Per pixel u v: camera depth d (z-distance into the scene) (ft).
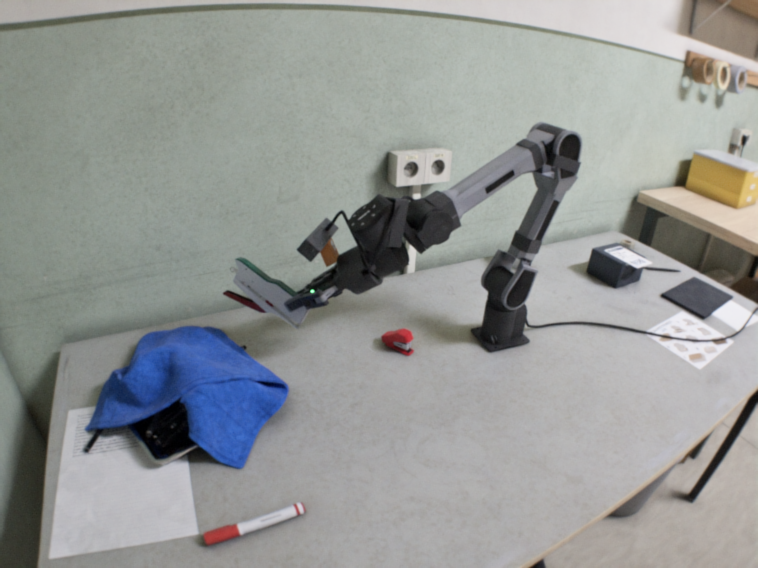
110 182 2.591
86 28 2.131
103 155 2.501
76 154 2.417
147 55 2.371
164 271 3.011
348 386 2.638
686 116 4.984
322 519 1.851
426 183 3.503
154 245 2.901
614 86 4.176
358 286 2.438
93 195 2.571
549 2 3.415
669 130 4.922
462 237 4.114
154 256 2.933
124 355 2.752
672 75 4.535
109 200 2.635
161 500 1.846
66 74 2.190
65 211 2.522
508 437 2.310
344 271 2.418
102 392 2.317
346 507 1.914
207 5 2.394
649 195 4.885
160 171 2.716
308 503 1.921
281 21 2.637
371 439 2.284
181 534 1.706
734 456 4.812
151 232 2.855
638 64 4.203
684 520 4.089
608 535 4.046
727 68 4.665
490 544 1.753
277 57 2.734
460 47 3.266
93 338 2.881
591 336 3.150
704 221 4.301
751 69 5.354
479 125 3.662
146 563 1.556
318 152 3.155
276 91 2.833
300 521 1.834
